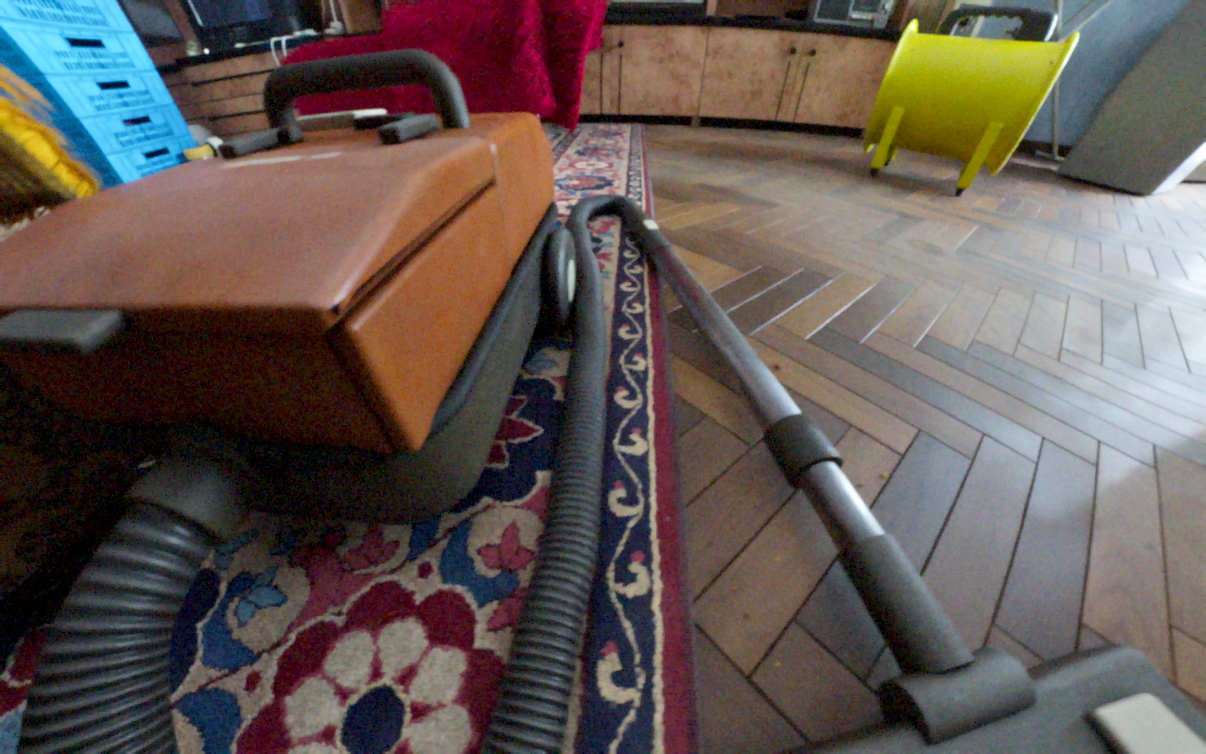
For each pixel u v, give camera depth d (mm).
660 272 543
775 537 271
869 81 1557
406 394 152
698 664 214
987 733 148
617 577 247
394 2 1153
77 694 105
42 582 231
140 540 132
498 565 253
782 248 661
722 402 374
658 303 503
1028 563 246
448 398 185
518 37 1095
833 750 152
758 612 235
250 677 199
